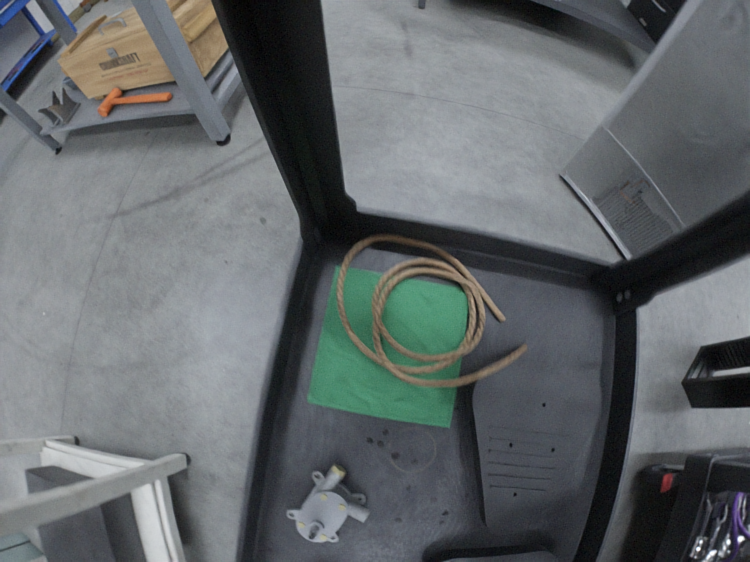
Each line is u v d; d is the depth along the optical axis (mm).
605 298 532
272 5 172
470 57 982
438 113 882
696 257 312
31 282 741
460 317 526
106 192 830
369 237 558
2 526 117
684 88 329
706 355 634
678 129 396
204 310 714
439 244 562
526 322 522
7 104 547
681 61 299
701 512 364
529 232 766
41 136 784
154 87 758
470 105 896
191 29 561
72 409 626
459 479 449
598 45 1104
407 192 797
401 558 408
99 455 479
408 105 891
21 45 1113
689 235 301
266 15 178
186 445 620
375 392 493
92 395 643
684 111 359
